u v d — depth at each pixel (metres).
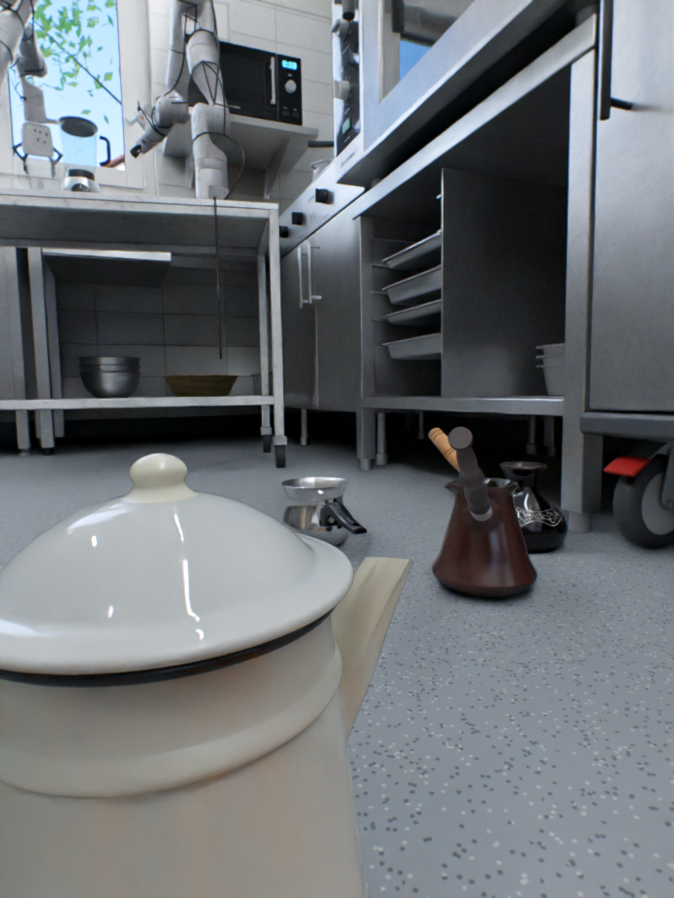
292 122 2.424
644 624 0.499
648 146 0.638
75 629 0.120
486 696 0.386
